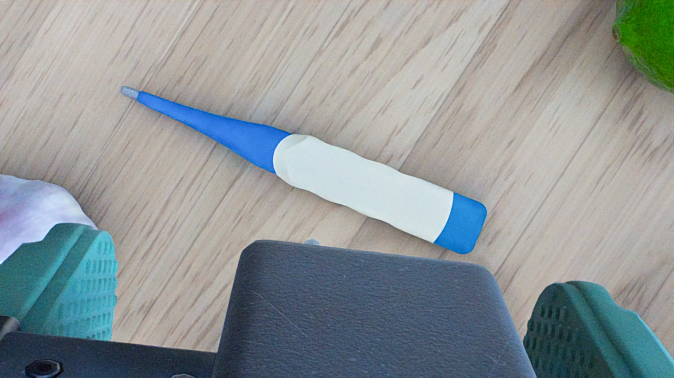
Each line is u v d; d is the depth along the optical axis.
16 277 0.137
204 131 0.270
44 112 0.286
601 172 0.260
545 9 0.265
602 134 0.261
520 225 0.263
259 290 0.086
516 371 0.078
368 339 0.079
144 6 0.283
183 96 0.280
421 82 0.269
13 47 0.289
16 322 0.124
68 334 0.141
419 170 0.268
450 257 0.265
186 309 0.276
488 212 0.264
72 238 0.154
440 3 0.270
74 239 0.154
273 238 0.273
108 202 0.281
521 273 0.262
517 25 0.266
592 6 0.263
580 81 0.262
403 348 0.079
